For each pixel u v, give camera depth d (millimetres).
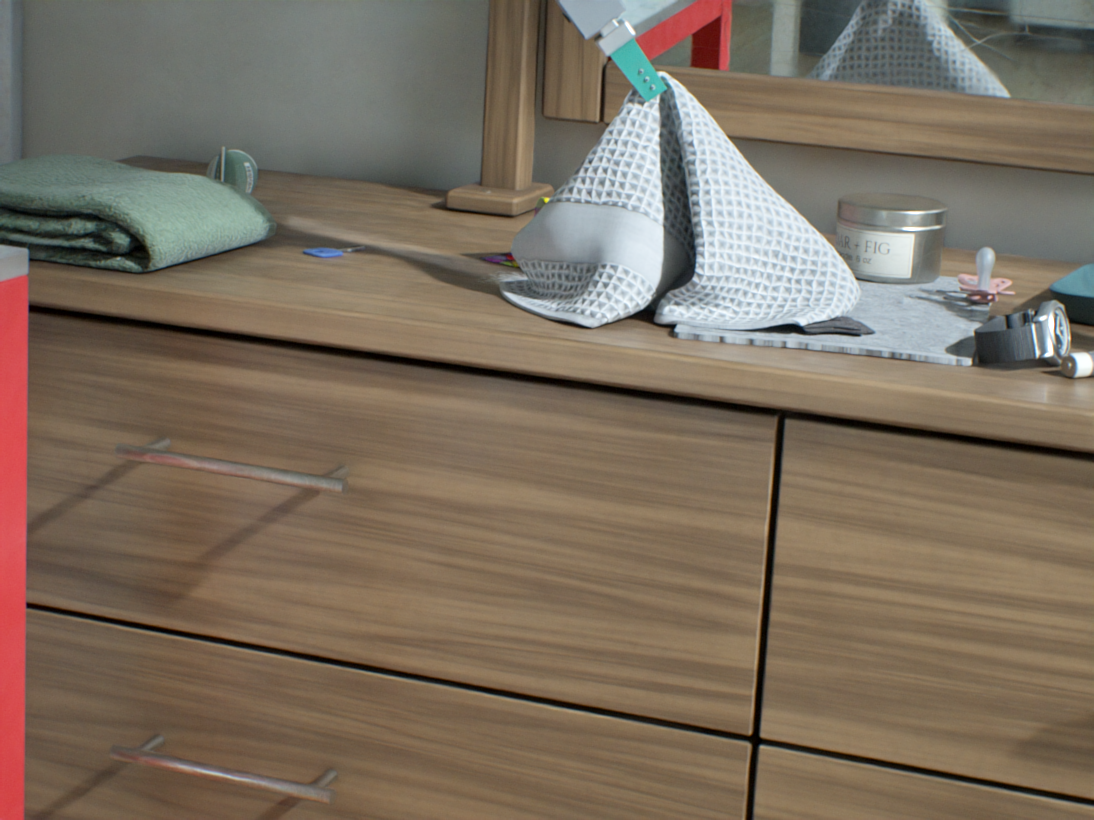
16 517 1547
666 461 1528
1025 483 1452
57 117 2199
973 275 1811
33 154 2215
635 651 1561
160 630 1689
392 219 1907
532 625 1582
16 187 1698
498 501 1573
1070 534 1449
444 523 1590
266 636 1653
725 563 1528
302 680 1650
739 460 1511
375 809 1650
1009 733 1486
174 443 1648
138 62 2160
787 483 1503
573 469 1551
